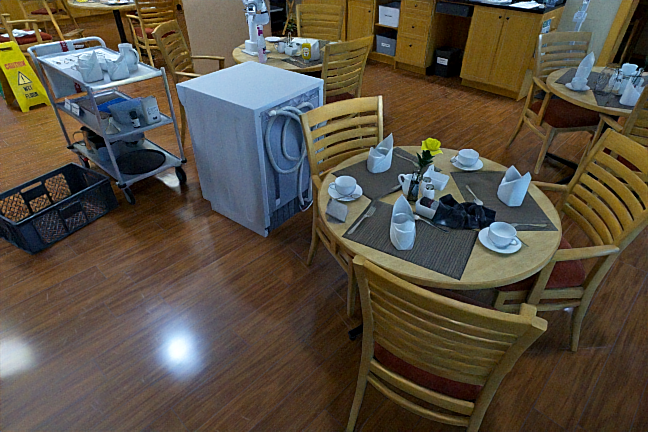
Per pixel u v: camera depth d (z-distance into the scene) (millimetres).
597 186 1813
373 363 1462
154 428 1678
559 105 3253
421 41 5100
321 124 2597
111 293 2257
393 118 4207
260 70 2650
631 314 2182
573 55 3272
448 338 1118
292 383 1838
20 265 2428
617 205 1696
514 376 1881
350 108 2051
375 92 4806
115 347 1982
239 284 2318
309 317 2135
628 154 1694
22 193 2703
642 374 1903
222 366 1903
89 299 2222
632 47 5424
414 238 1473
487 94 4780
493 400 1788
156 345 1992
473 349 1121
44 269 2403
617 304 2236
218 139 2444
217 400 1773
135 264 2441
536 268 1424
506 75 4568
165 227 2727
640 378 1886
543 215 1668
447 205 1633
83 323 2095
